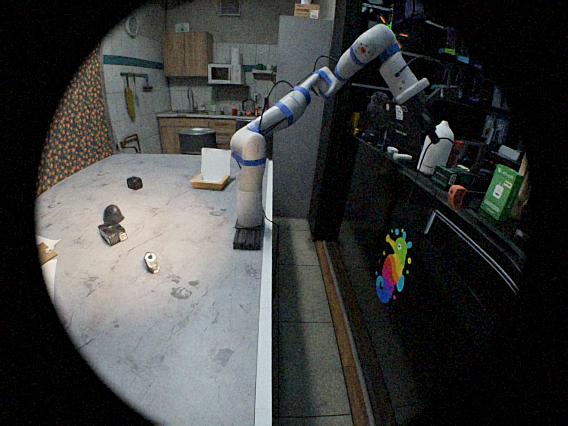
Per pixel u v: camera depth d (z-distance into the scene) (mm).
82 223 788
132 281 573
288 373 1019
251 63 3132
